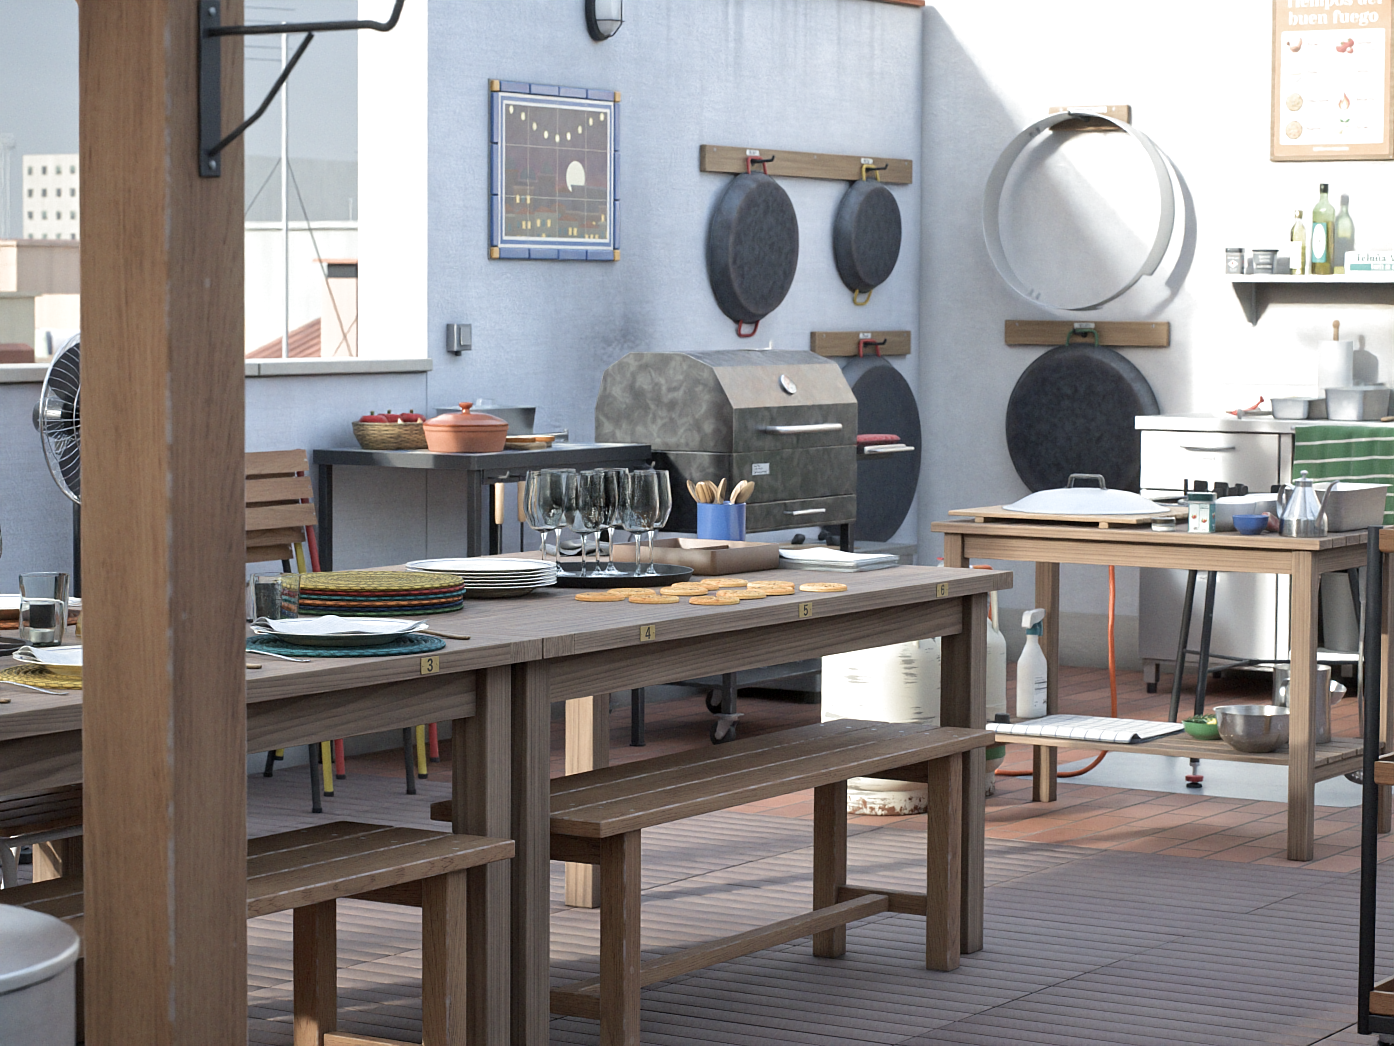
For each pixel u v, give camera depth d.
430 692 5.200
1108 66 11.718
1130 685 11.326
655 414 9.737
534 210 10.122
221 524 3.132
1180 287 11.619
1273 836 8.165
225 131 3.114
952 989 6.347
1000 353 12.003
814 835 6.647
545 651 5.339
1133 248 11.706
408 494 9.679
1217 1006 6.209
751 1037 5.930
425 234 9.705
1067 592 11.912
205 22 3.078
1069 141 11.814
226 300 3.125
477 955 5.327
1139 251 11.694
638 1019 5.578
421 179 9.702
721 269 10.945
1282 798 8.775
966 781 6.662
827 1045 5.870
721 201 10.950
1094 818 8.435
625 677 5.653
